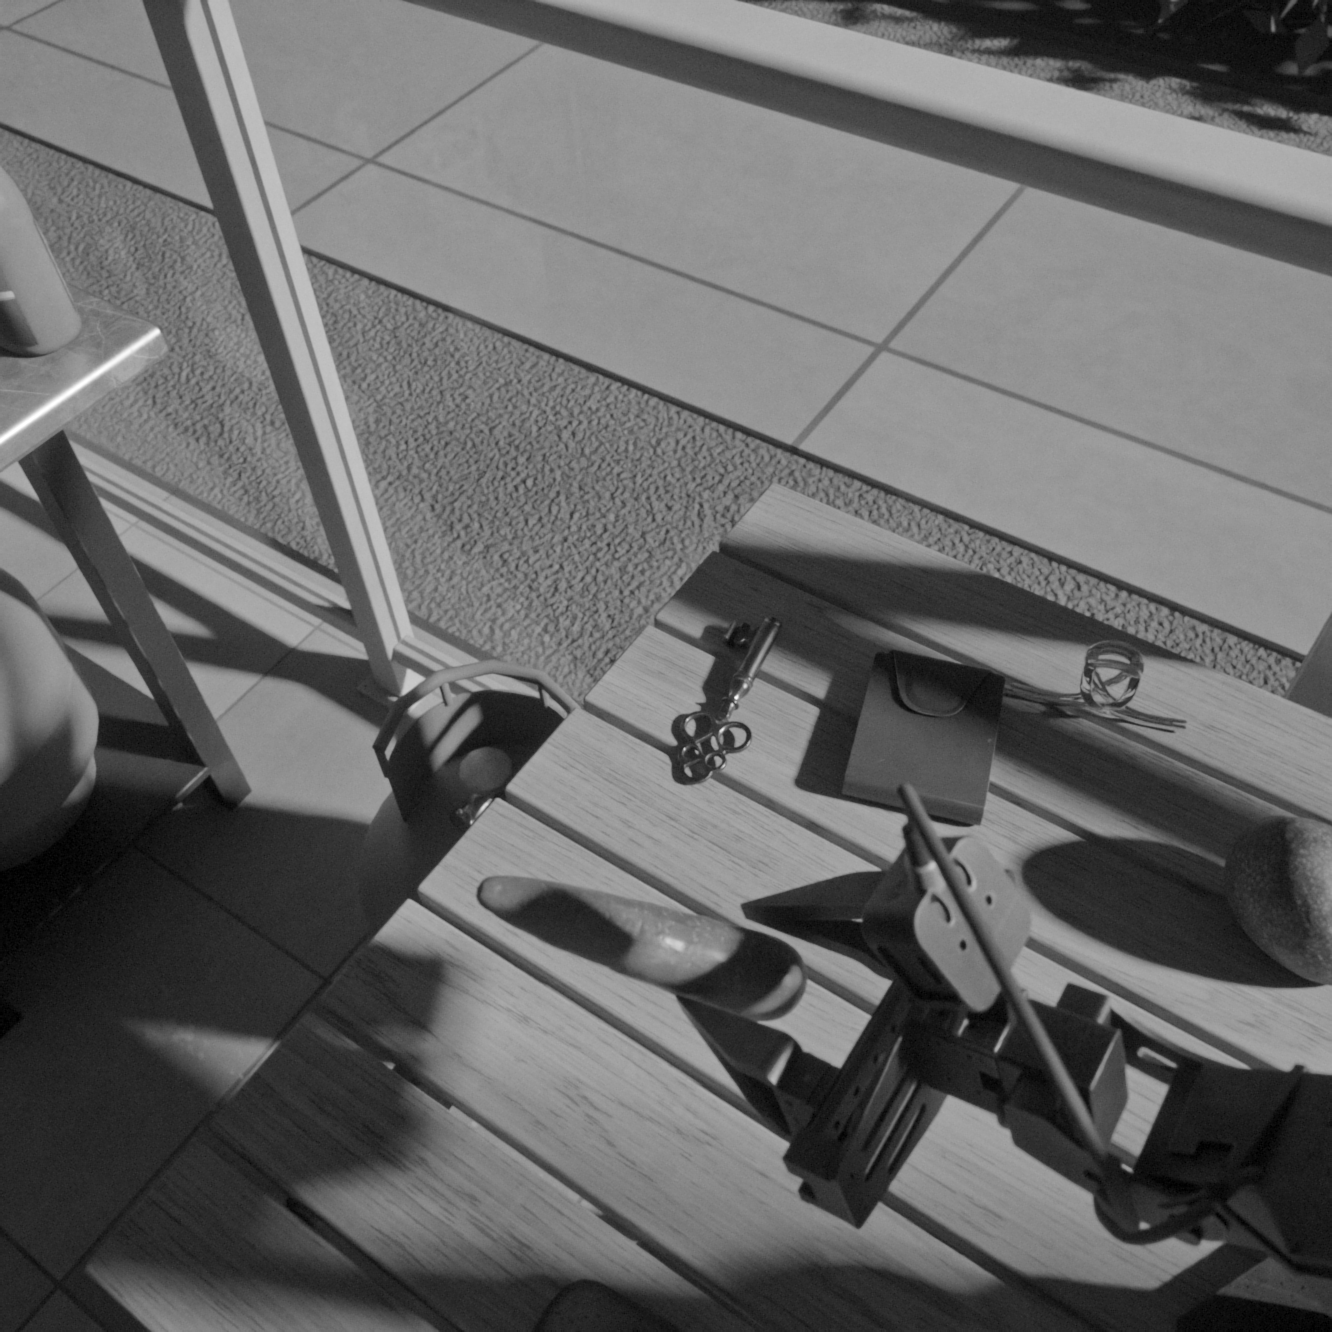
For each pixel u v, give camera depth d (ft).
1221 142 2.198
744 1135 2.134
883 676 2.670
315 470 4.745
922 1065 1.598
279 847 5.339
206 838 5.380
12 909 4.809
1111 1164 1.131
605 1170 2.106
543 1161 2.124
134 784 5.149
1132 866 2.426
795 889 1.848
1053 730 2.630
